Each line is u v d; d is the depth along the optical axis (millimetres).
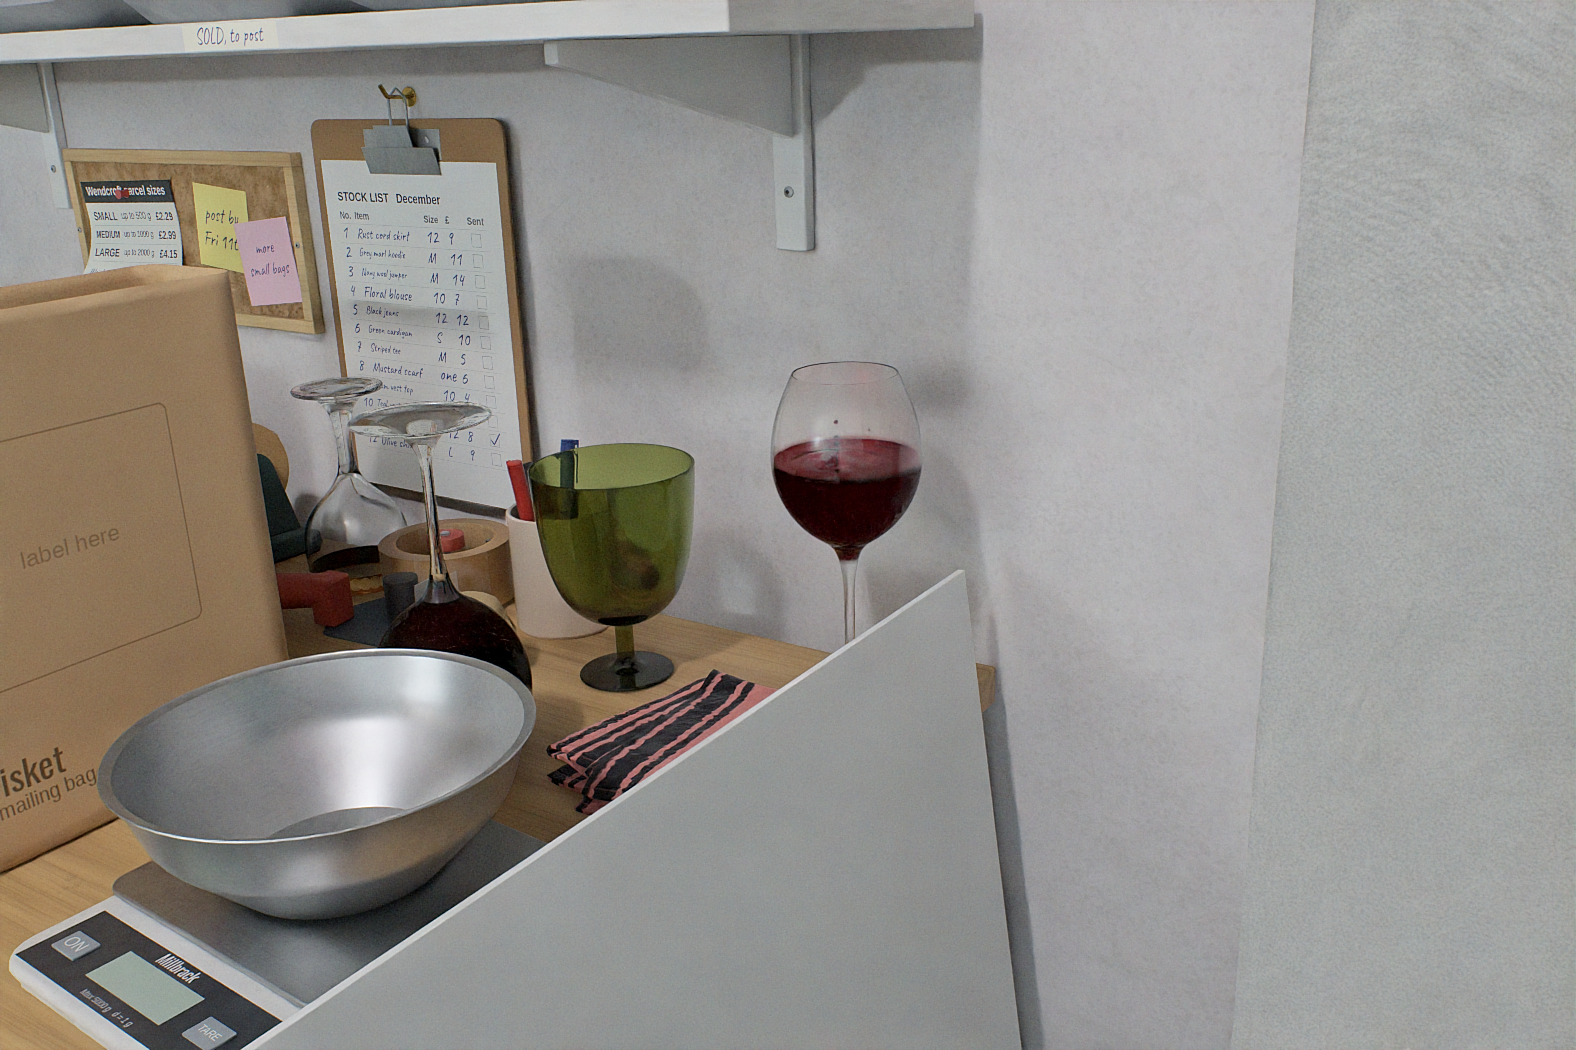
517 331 1157
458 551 1188
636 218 1080
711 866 732
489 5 812
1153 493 915
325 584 1095
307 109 1242
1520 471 714
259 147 1291
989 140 908
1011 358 943
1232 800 947
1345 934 839
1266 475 872
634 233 1085
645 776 831
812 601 1093
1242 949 877
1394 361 732
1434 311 715
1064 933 1052
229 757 758
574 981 650
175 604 848
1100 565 951
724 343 1068
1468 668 757
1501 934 787
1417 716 779
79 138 1436
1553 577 719
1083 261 897
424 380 1235
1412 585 759
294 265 1296
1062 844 1031
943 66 911
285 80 1247
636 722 911
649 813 691
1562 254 676
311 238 1286
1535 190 675
